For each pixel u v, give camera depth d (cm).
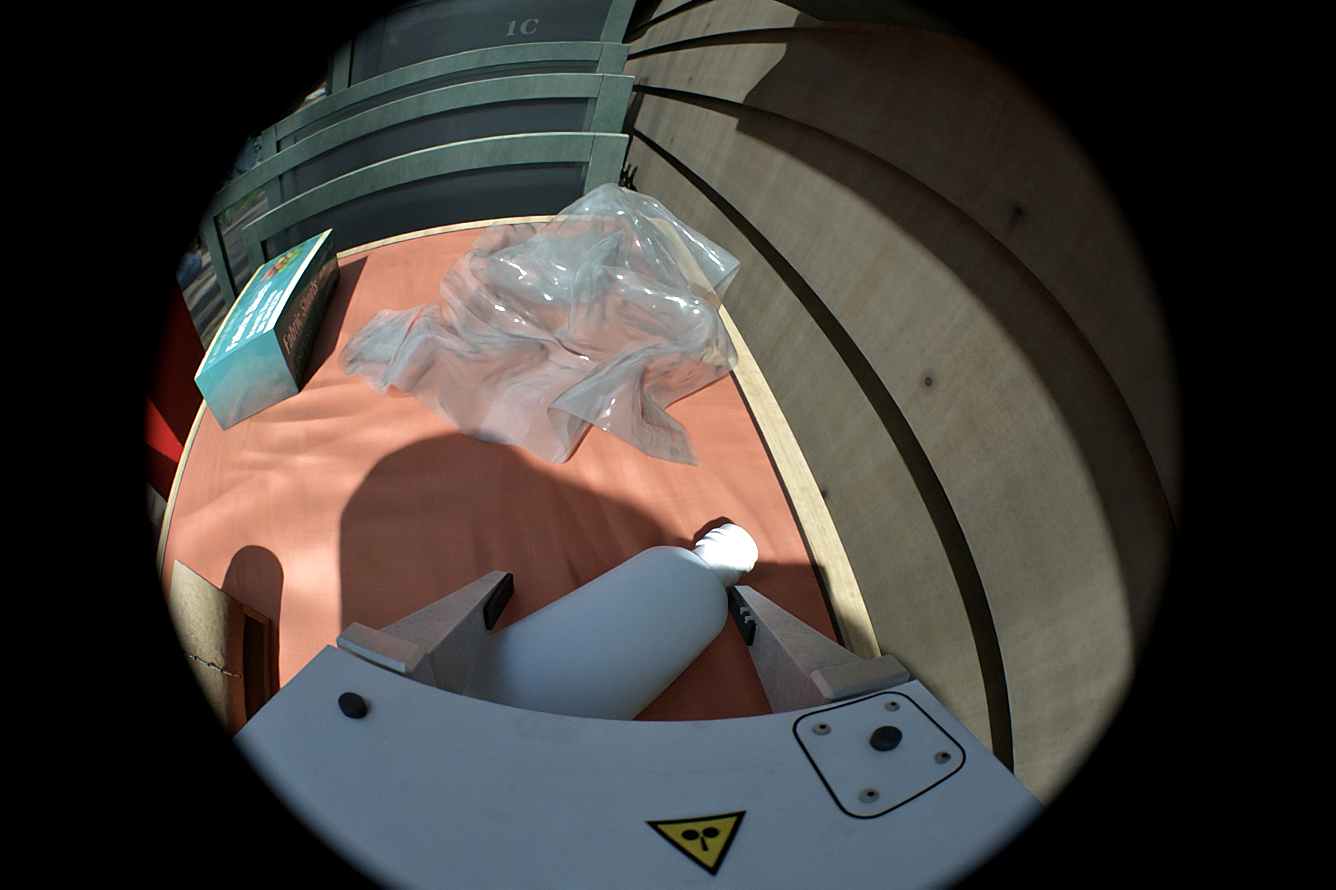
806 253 30.0
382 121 25.1
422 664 6.5
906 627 22.7
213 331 100.1
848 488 29.4
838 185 24.6
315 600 11.5
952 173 13.6
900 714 5.1
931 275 18.9
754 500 20.2
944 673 18.4
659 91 58.1
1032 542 13.2
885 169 19.6
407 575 14.0
